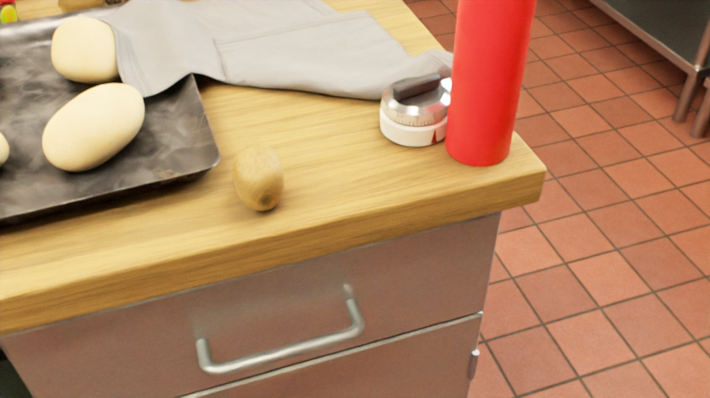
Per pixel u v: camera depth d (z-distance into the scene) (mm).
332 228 515
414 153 566
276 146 579
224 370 561
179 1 770
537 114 2146
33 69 681
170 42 671
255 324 594
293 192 533
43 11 788
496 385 1415
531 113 2151
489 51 477
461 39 488
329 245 527
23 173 555
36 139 590
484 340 1501
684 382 1407
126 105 559
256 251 506
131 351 567
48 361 544
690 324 1518
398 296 633
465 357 745
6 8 723
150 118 609
